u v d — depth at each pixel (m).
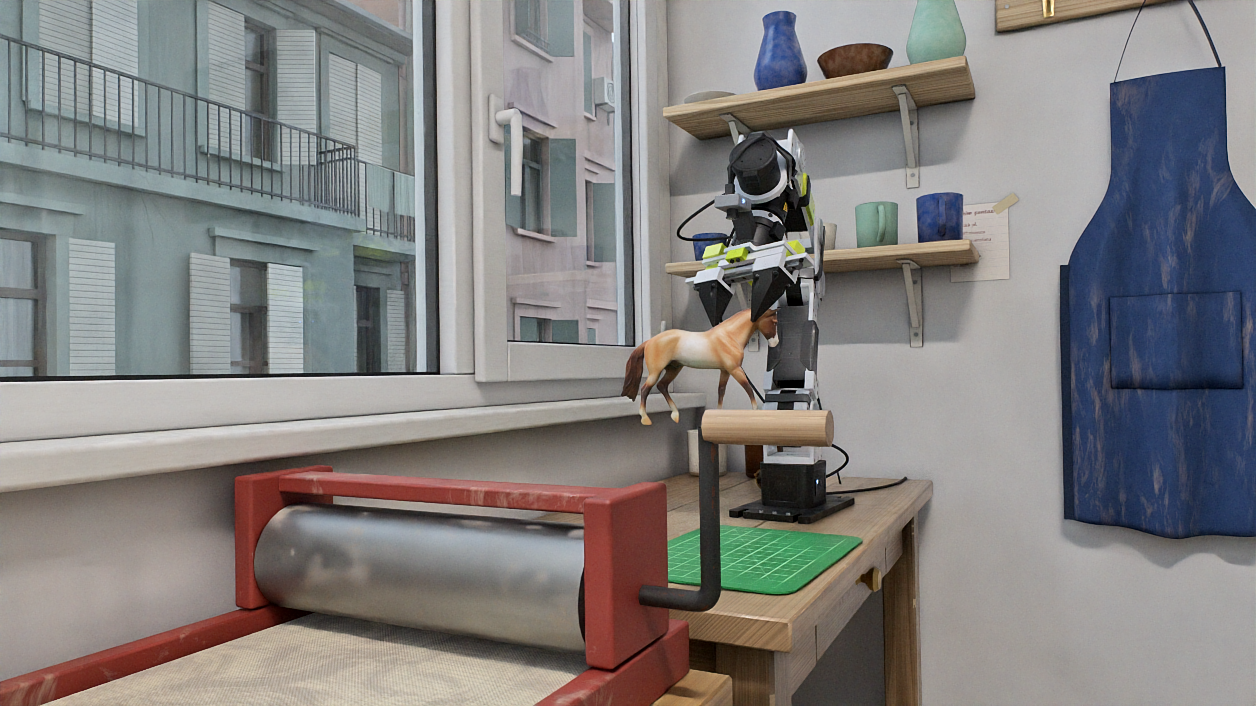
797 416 0.569
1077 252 1.484
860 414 1.700
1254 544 1.402
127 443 0.677
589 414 1.353
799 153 1.167
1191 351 1.393
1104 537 1.502
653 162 1.768
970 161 1.609
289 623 0.771
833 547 0.997
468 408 1.210
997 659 1.580
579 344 1.543
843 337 1.717
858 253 1.507
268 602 0.772
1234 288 1.370
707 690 0.670
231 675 0.638
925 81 1.501
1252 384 1.350
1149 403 1.422
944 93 1.569
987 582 1.589
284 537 0.747
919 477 1.647
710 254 1.143
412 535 0.691
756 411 0.586
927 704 1.637
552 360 1.392
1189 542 1.444
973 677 1.599
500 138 1.255
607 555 0.589
